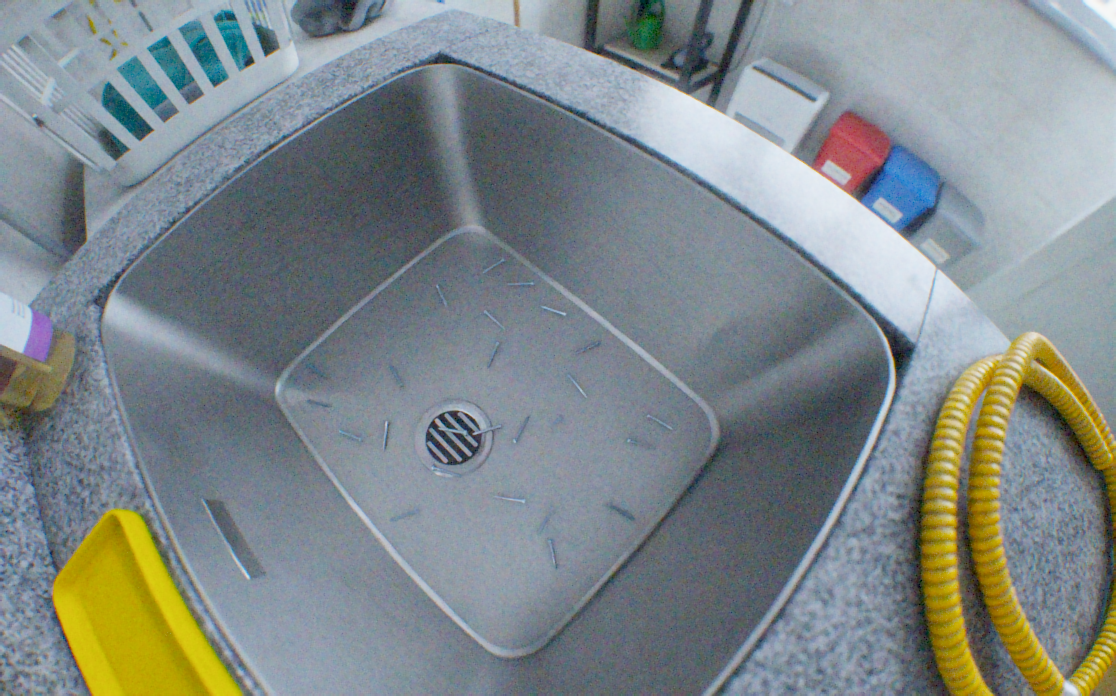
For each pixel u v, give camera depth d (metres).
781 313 0.239
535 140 0.292
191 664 0.107
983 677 0.101
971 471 0.137
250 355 0.343
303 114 0.252
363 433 0.373
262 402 0.349
